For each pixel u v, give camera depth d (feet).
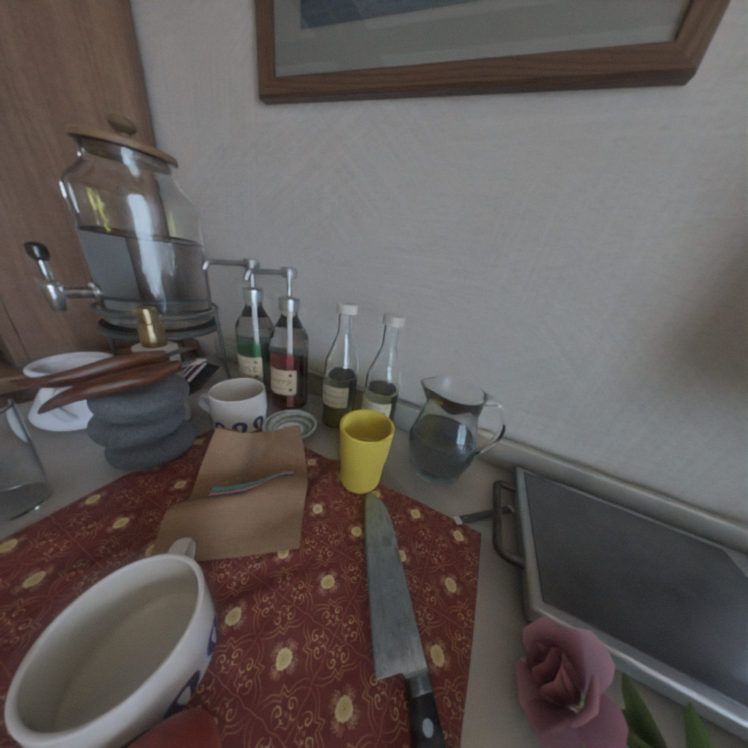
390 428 1.182
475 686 0.703
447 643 0.773
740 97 0.843
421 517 1.149
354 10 1.159
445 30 1.060
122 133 1.208
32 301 1.554
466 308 1.409
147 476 1.117
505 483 1.303
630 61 0.876
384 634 0.748
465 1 1.010
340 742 0.587
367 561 0.922
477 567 0.989
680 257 1.018
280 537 0.962
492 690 0.701
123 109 1.665
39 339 1.622
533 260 1.215
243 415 1.388
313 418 1.580
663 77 0.863
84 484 1.042
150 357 1.127
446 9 1.039
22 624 0.672
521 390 1.436
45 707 0.512
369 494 1.184
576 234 1.122
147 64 1.713
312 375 1.909
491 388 1.501
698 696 0.680
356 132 1.339
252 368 1.668
